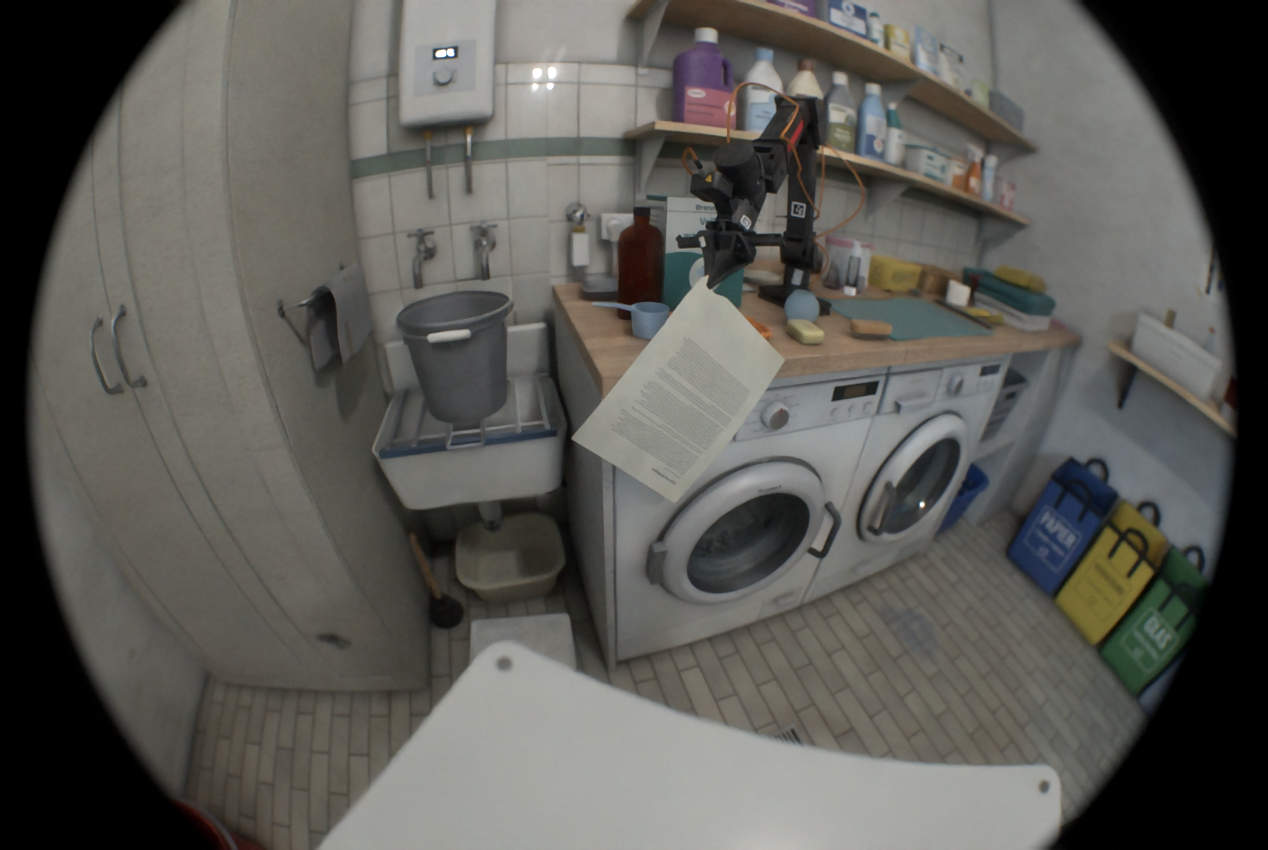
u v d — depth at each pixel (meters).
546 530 1.432
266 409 0.512
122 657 0.416
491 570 1.366
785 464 0.837
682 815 0.171
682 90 0.847
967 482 1.496
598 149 1.010
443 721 0.214
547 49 0.842
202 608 0.631
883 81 1.034
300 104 0.517
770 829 0.157
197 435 0.486
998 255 1.474
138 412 0.413
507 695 0.238
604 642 1.064
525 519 1.428
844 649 1.088
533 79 0.871
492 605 1.244
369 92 0.756
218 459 0.519
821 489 0.889
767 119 0.928
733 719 0.929
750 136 0.858
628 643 1.042
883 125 0.991
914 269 1.226
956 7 0.924
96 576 0.422
